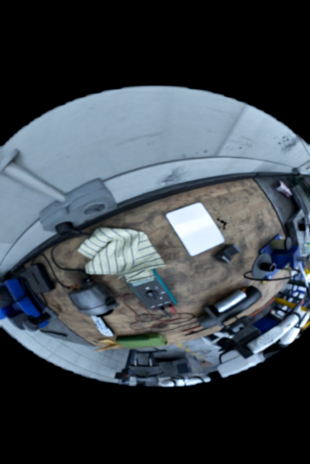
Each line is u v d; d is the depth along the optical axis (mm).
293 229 309
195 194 369
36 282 268
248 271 342
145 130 87
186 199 367
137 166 184
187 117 58
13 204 87
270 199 374
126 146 117
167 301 298
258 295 244
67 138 51
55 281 334
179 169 240
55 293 328
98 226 357
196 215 351
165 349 1028
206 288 337
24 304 220
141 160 168
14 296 189
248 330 152
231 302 252
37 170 72
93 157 115
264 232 357
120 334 309
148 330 316
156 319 318
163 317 325
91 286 262
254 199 371
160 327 317
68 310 319
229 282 338
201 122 69
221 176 326
